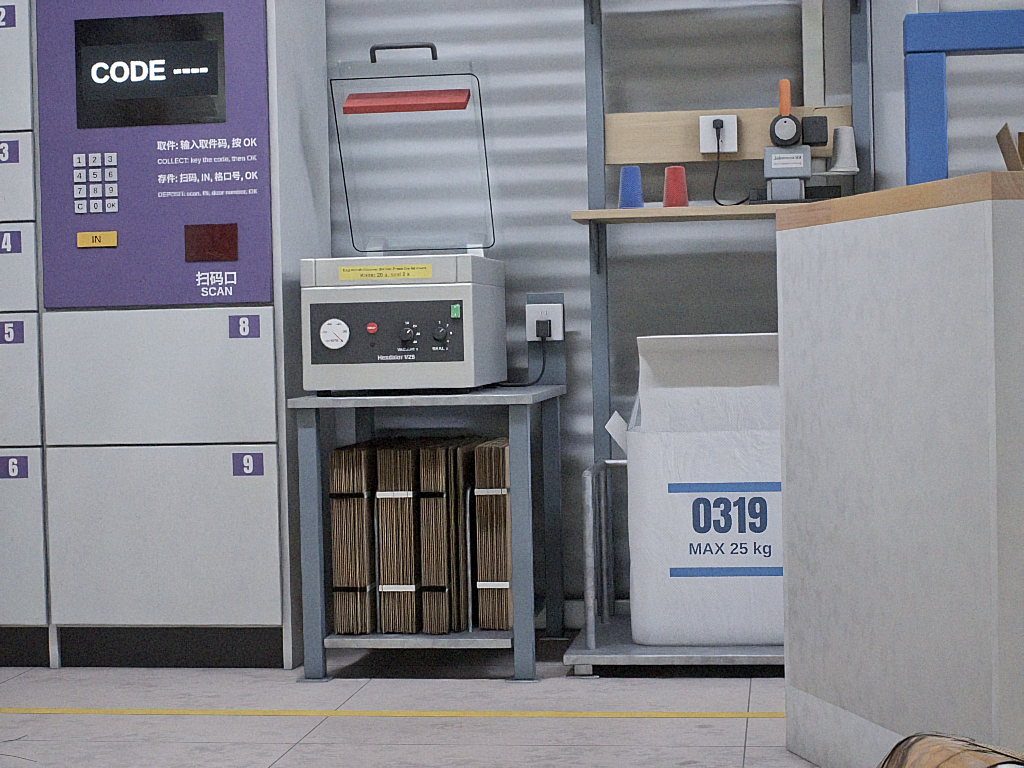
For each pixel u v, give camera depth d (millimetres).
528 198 4657
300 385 4322
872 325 2908
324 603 4085
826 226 3065
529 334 4539
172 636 4256
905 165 4483
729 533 4065
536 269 4651
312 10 4500
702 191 4598
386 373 4052
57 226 4222
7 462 4251
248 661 4234
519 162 4657
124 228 4201
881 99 4486
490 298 4275
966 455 2625
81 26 4199
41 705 3845
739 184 4582
